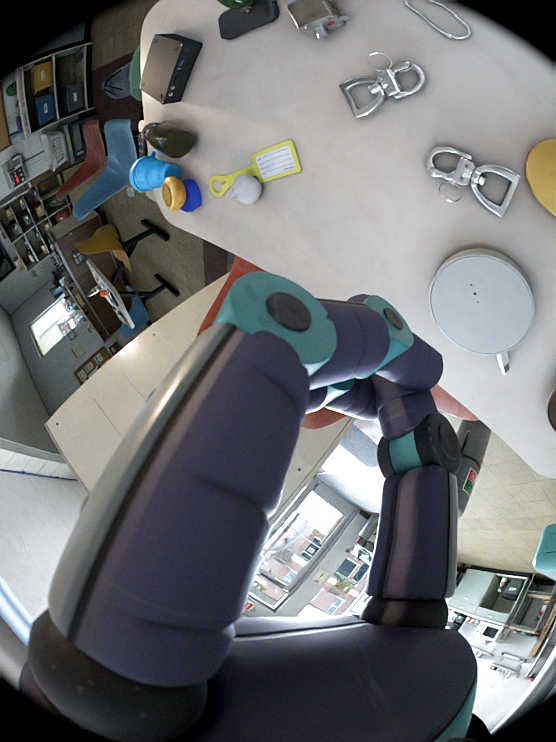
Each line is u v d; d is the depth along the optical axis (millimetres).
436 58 61
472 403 340
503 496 1380
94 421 756
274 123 217
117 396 815
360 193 243
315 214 304
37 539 1192
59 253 2375
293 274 420
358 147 196
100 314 3971
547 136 57
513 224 150
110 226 2619
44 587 820
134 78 503
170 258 2297
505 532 1618
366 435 2205
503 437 326
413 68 81
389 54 80
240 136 257
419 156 166
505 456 1173
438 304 255
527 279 167
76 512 2178
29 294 4317
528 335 210
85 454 700
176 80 171
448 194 178
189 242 1871
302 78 146
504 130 86
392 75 99
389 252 279
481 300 211
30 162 1038
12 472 1452
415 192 201
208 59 144
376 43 73
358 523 4144
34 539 1154
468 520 1972
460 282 217
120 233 2741
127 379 847
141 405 826
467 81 66
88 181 2238
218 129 260
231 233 437
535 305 183
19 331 3986
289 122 208
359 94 139
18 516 1161
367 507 3902
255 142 255
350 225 286
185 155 335
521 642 907
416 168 179
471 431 1071
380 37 64
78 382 4030
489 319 217
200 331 882
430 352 53
